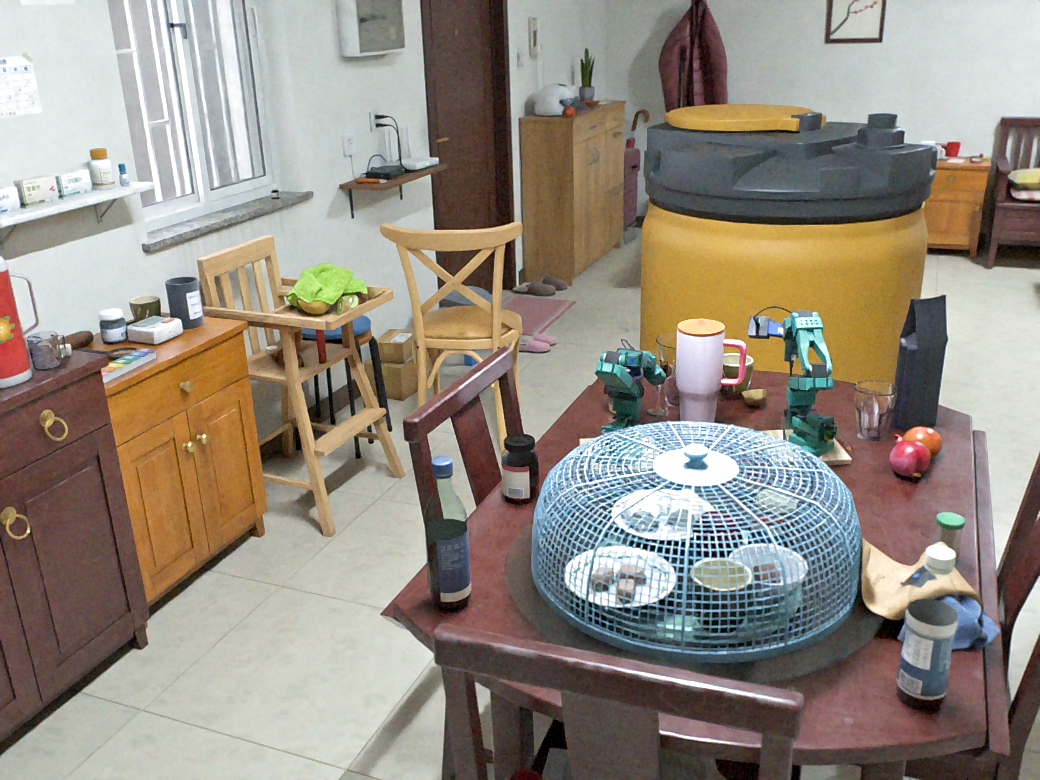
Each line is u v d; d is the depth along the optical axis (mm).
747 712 1100
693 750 1269
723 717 1113
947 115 6496
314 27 3850
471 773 1320
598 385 2423
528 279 6167
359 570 3093
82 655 2503
